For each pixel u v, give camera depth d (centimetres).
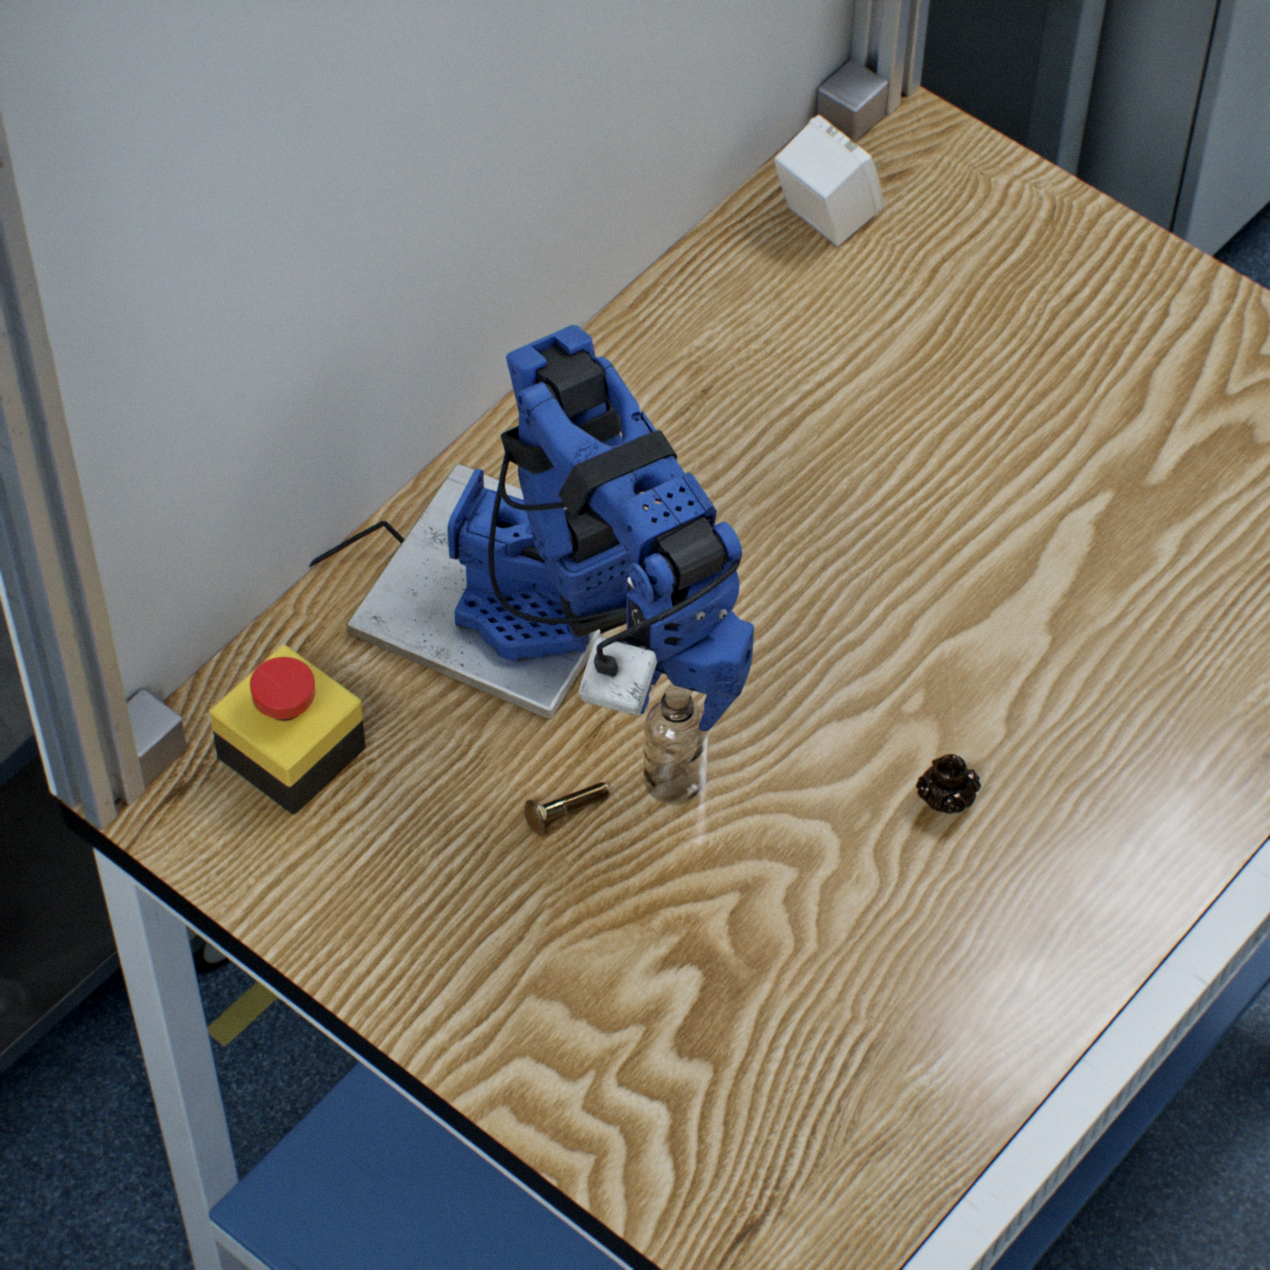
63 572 185.8
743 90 228.6
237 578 208.9
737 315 229.5
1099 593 215.9
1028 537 218.5
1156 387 226.1
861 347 227.9
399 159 196.6
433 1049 195.8
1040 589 216.0
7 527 181.6
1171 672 212.3
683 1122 193.1
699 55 220.4
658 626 188.2
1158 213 316.8
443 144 199.8
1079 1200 251.2
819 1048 196.1
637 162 221.7
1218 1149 279.2
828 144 228.8
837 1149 192.2
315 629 213.5
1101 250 233.4
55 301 176.2
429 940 200.1
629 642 189.8
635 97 216.4
